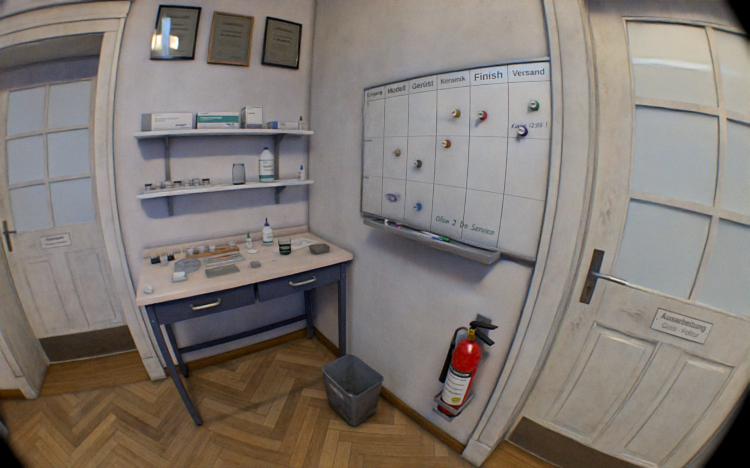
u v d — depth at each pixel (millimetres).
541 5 553
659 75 450
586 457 630
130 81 959
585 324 742
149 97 1051
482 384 893
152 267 1066
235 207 1500
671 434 351
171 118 1047
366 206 1313
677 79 401
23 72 622
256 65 1385
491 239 831
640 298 580
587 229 715
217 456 859
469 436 938
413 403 1219
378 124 1178
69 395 802
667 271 513
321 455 976
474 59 785
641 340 567
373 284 1365
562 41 533
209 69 1220
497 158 780
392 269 1243
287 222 1741
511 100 707
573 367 767
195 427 992
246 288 1117
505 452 910
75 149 1038
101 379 1049
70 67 864
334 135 1478
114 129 967
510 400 775
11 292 721
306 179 1676
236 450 923
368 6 1125
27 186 830
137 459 668
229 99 1340
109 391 995
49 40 565
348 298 1565
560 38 535
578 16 471
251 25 1277
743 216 267
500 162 774
